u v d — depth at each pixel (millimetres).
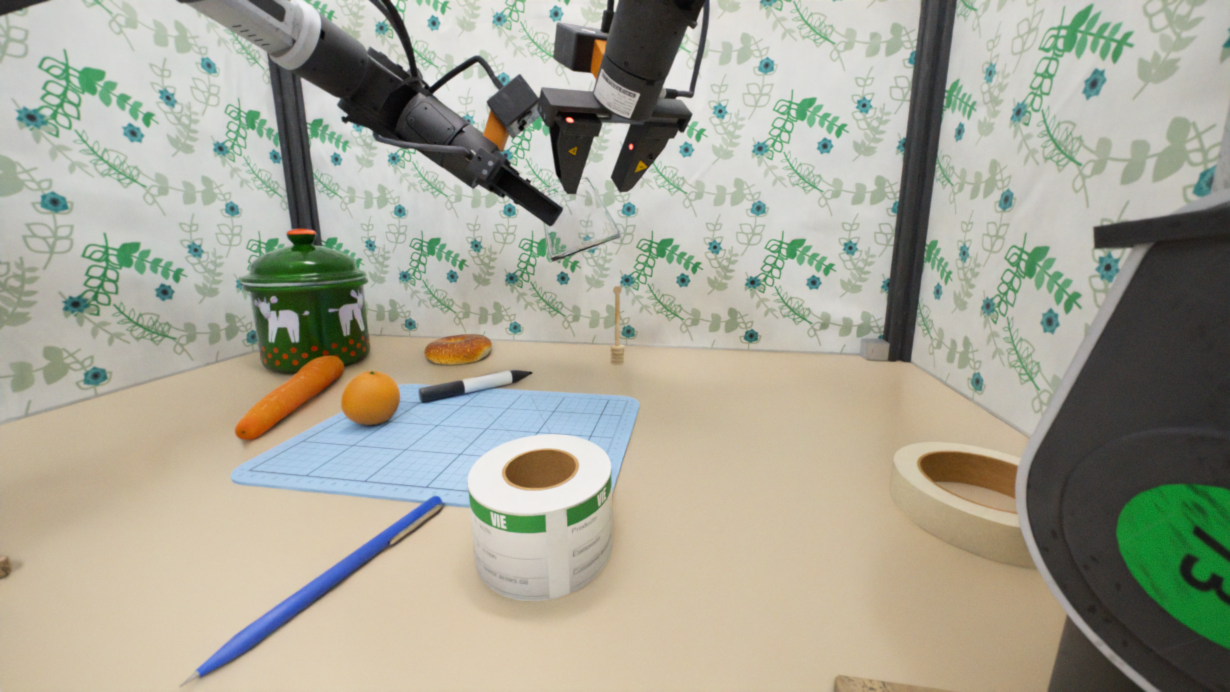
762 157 656
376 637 216
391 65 457
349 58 422
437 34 695
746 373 603
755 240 679
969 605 234
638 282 719
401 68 464
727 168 666
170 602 236
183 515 308
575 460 270
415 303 788
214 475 357
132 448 401
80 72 500
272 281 560
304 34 388
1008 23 465
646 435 424
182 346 608
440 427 435
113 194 531
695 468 366
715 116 655
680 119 457
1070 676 113
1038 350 411
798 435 424
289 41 385
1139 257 82
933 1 564
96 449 399
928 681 195
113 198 531
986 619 225
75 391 503
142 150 557
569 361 658
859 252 660
